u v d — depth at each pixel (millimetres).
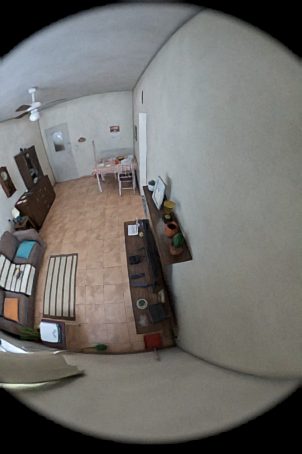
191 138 580
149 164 1804
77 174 4326
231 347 350
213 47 152
